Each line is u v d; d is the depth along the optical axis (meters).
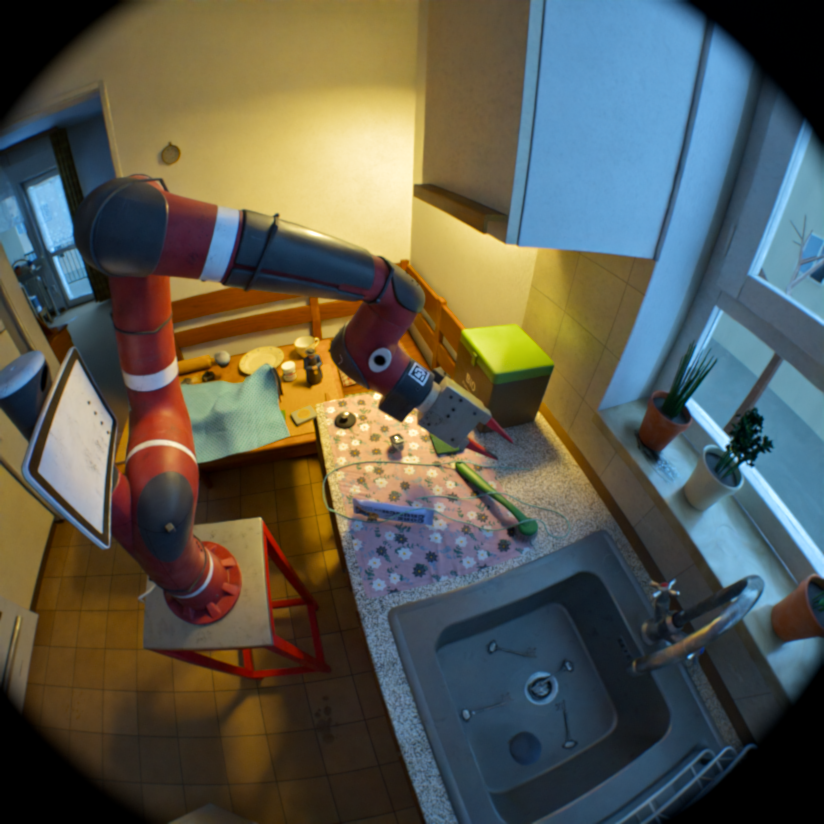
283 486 1.787
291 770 0.784
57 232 2.995
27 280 3.077
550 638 0.630
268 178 1.318
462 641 0.640
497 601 0.557
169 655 0.569
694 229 0.444
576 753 0.422
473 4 0.269
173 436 0.496
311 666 0.884
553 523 0.678
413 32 0.984
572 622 0.651
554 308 0.799
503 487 0.750
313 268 0.378
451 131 0.449
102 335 3.030
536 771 0.407
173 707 0.881
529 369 0.758
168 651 0.557
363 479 0.760
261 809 0.646
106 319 3.327
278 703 0.987
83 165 2.627
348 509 0.703
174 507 0.430
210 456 0.991
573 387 0.789
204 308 1.599
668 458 0.612
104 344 2.880
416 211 1.574
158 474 0.431
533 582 0.581
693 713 0.333
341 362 0.567
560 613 0.673
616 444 0.662
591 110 0.295
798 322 0.339
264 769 0.770
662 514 0.542
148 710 0.840
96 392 0.410
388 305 0.487
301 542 1.555
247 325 1.751
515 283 0.948
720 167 0.361
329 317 1.880
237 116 1.070
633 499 0.629
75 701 0.757
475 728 0.492
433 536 0.662
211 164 1.177
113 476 0.392
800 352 0.355
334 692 1.049
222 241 0.302
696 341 0.591
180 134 1.027
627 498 0.647
